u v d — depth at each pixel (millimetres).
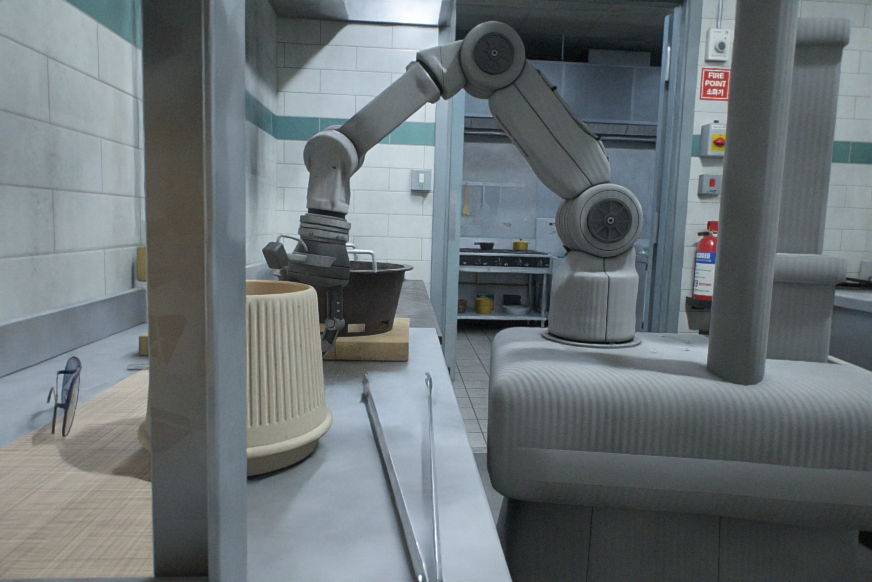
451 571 358
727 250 553
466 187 6013
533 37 5141
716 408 544
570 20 4690
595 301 669
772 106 524
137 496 437
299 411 494
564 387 558
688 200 2603
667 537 624
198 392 212
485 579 351
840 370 599
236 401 203
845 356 2057
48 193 886
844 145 2625
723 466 547
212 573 188
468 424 3082
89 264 1008
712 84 2549
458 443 568
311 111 2449
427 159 2504
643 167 6166
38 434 552
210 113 173
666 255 2642
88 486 451
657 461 552
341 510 429
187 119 202
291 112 2443
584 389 556
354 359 887
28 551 362
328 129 668
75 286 966
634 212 670
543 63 4980
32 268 852
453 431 600
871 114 2618
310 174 660
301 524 408
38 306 869
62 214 924
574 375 567
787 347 646
